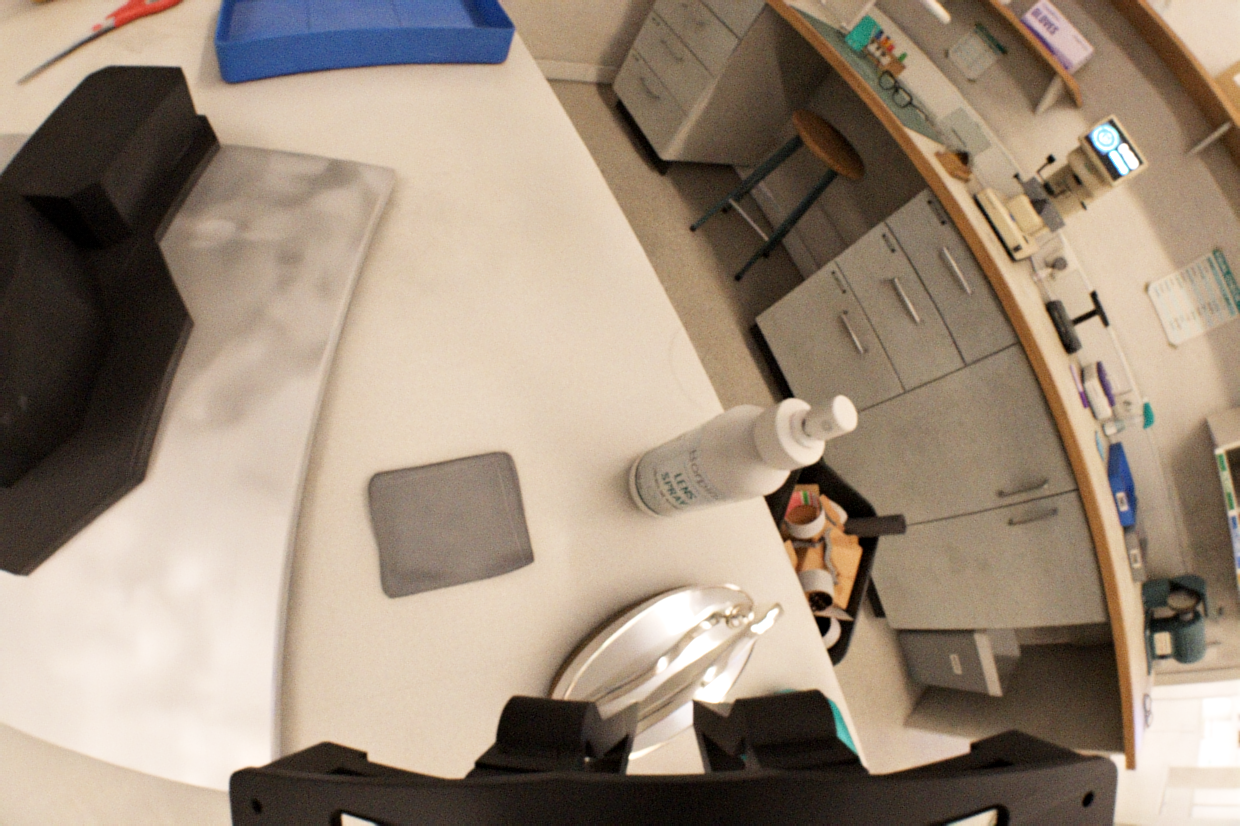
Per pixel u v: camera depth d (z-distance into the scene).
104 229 0.148
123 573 0.130
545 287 0.286
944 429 1.037
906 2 1.090
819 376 1.367
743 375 1.568
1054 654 1.129
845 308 1.217
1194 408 0.715
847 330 1.233
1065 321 0.876
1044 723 0.890
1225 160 0.466
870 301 1.140
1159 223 0.703
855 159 1.302
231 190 0.207
